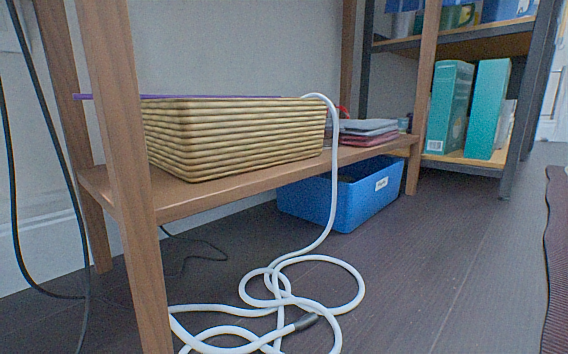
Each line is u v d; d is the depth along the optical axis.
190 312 0.353
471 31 0.707
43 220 0.404
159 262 0.249
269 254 0.485
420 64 0.694
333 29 0.847
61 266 0.429
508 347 0.298
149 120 0.367
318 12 0.782
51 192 0.410
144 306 0.246
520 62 1.159
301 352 0.295
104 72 0.192
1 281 0.381
